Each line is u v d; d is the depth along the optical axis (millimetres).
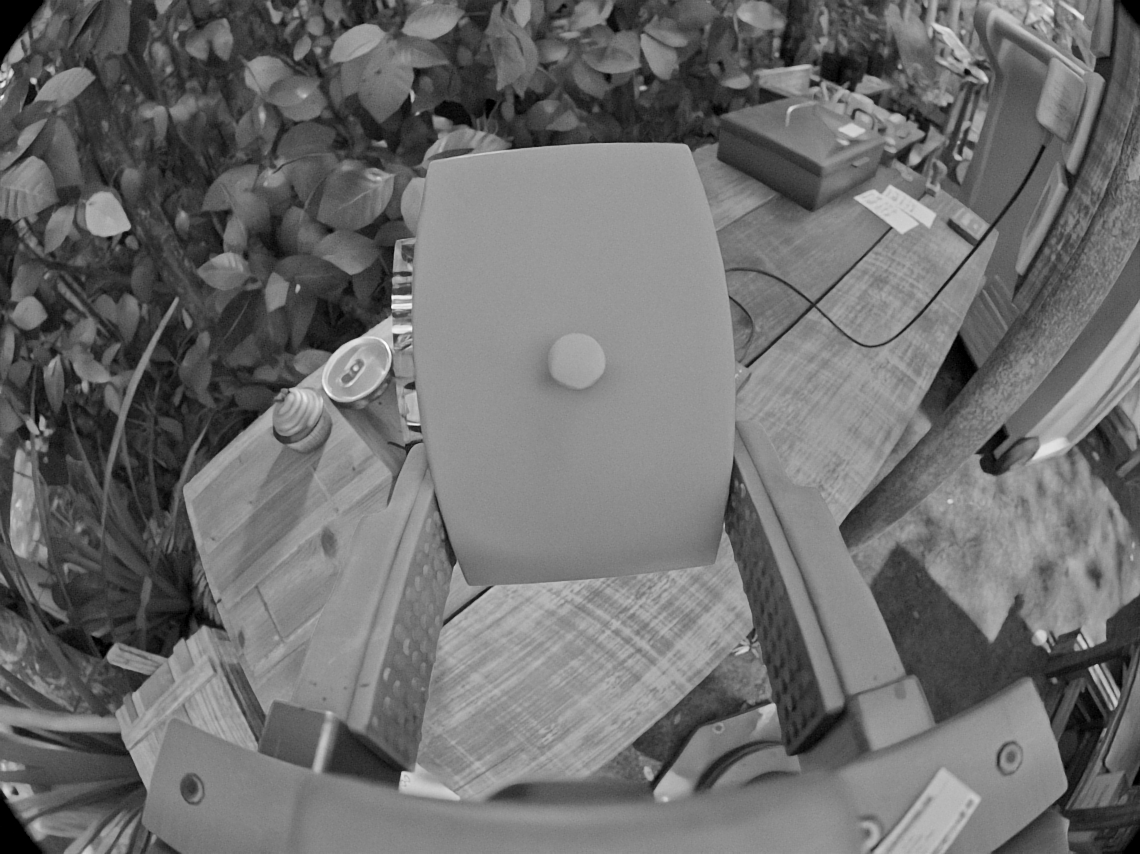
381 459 365
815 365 459
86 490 1210
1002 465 1075
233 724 455
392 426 327
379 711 56
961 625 946
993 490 1130
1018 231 858
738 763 764
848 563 69
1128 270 448
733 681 976
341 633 64
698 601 354
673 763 856
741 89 1337
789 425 426
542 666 336
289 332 874
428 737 307
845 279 524
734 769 758
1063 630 833
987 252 567
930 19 2183
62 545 668
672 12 1075
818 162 528
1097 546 934
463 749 302
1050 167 621
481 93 1231
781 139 560
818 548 72
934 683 882
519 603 362
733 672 988
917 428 1267
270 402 1141
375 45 633
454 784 286
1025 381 255
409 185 807
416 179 807
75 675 362
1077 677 672
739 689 965
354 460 434
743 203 606
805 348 471
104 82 732
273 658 335
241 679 531
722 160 665
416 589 79
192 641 516
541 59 1042
